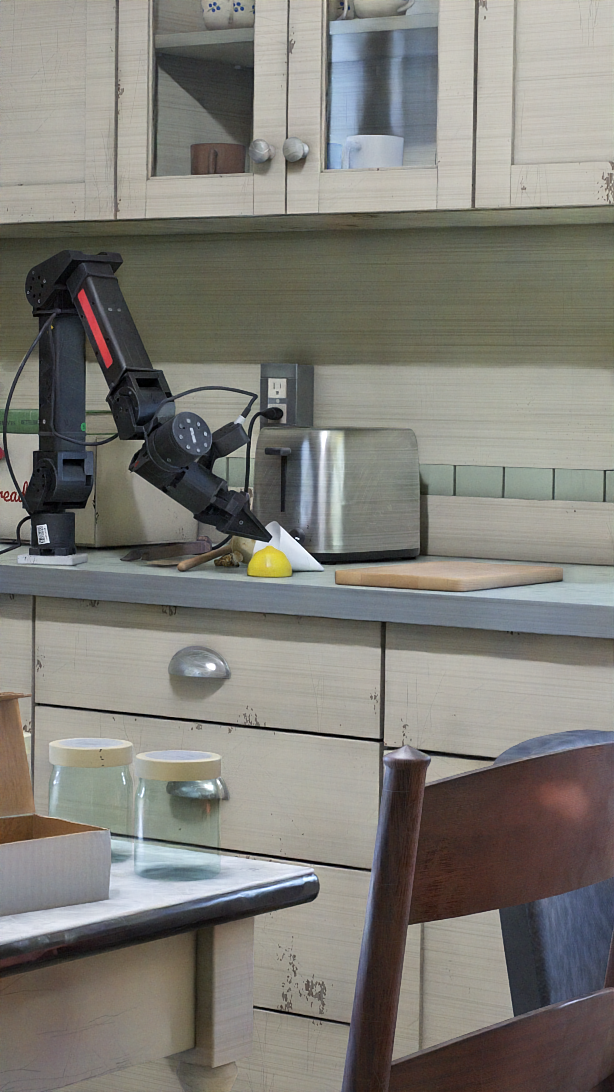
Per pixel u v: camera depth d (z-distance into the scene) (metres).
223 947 2.286
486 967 3.370
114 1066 2.206
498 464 4.033
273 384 4.204
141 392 3.613
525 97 3.617
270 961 3.555
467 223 3.959
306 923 3.519
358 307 4.168
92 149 4.046
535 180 3.604
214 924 2.211
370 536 3.903
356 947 3.474
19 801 2.229
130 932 2.119
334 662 3.476
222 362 4.325
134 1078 3.698
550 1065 1.856
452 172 3.679
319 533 3.852
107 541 4.140
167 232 4.311
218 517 3.699
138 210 3.999
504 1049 1.803
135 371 3.636
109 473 4.136
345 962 3.485
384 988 1.695
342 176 3.785
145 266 4.408
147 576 3.610
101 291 3.688
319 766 3.497
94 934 2.086
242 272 4.295
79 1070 2.171
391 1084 1.726
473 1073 1.781
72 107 4.076
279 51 3.839
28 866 2.111
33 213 4.119
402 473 3.956
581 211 3.650
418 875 1.706
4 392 4.597
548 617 3.252
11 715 2.242
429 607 3.351
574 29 3.570
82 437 3.781
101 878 2.163
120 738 3.689
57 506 3.789
